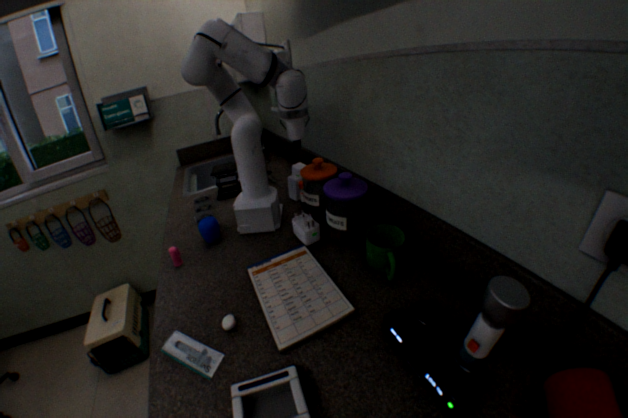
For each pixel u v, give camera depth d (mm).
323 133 763
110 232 1248
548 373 212
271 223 612
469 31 265
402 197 503
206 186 1327
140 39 982
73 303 1260
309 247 548
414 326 298
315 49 655
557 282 230
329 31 565
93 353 948
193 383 291
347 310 373
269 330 367
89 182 1102
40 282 1109
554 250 231
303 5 633
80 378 991
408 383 261
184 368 312
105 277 1319
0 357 1007
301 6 645
